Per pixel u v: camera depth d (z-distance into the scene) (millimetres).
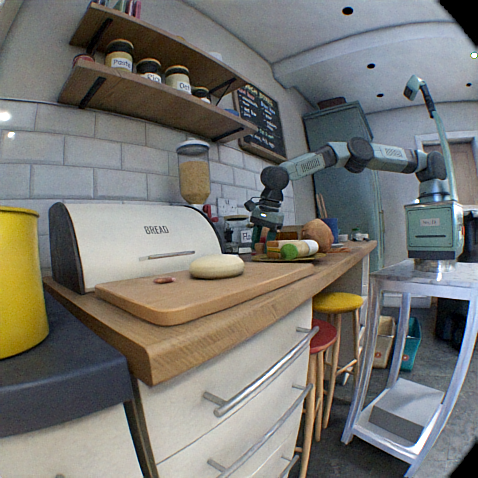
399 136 2133
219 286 323
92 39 653
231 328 249
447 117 1564
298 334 467
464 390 633
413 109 1902
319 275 444
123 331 220
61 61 643
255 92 1477
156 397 228
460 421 456
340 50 1274
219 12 1155
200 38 1140
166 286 346
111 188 800
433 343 1290
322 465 673
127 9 640
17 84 551
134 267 465
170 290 317
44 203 645
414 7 579
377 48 1076
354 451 685
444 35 574
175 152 998
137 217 532
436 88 1374
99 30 611
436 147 1884
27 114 585
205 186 876
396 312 2165
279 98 1773
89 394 144
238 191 1279
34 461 118
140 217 537
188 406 258
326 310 981
